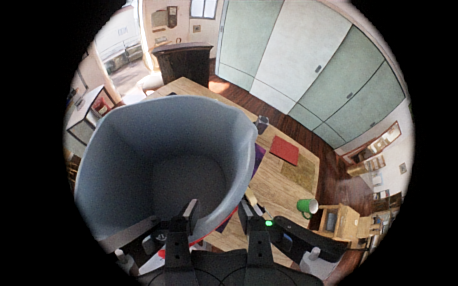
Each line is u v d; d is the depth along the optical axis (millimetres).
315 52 955
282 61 1329
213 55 2986
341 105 1237
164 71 779
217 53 1806
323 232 757
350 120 1283
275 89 1768
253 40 1295
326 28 605
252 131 176
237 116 219
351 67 763
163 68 748
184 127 292
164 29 1140
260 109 1948
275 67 1465
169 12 851
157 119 230
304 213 424
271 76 1623
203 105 244
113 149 139
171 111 238
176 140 312
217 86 2053
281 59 1313
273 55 1327
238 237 323
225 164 328
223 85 2122
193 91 720
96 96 426
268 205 424
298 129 1927
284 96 1771
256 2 741
